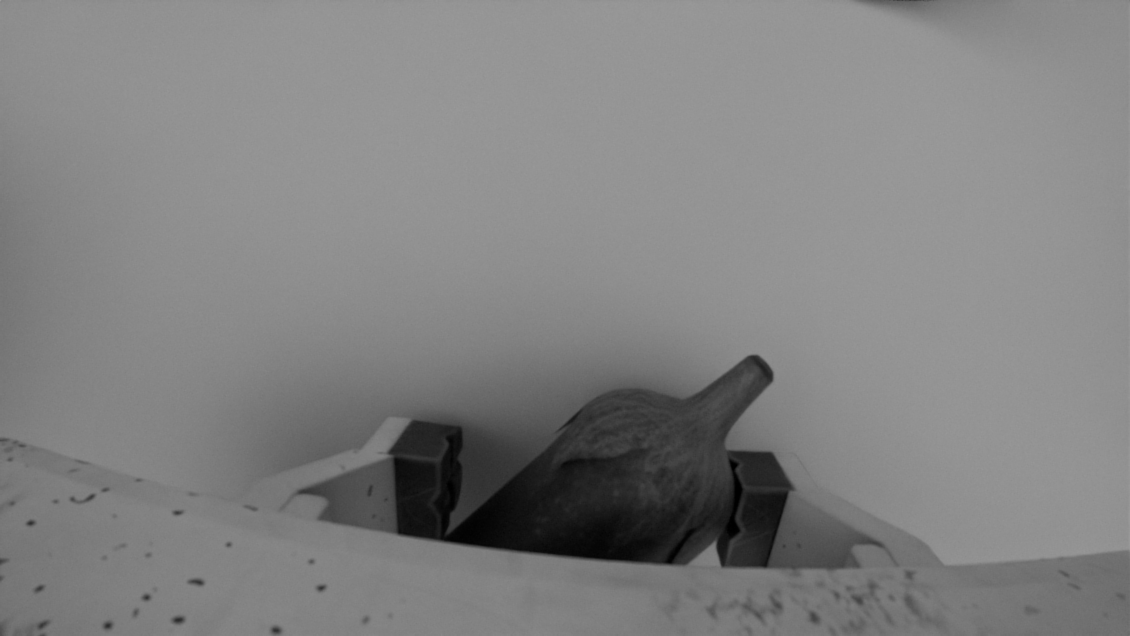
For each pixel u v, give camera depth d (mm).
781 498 87
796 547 84
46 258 111
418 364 116
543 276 115
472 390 117
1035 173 115
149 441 117
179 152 110
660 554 79
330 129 110
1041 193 116
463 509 120
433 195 113
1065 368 121
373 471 86
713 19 110
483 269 114
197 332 114
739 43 111
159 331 114
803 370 119
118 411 116
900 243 116
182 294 113
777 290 117
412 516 93
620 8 109
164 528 50
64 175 109
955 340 119
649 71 111
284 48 108
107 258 112
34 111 107
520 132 112
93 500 52
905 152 114
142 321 114
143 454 117
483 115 111
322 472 80
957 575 51
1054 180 115
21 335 113
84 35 105
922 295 118
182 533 50
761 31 110
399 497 92
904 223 116
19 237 110
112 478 57
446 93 110
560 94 111
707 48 111
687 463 79
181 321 114
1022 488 125
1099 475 126
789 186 114
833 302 117
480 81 110
